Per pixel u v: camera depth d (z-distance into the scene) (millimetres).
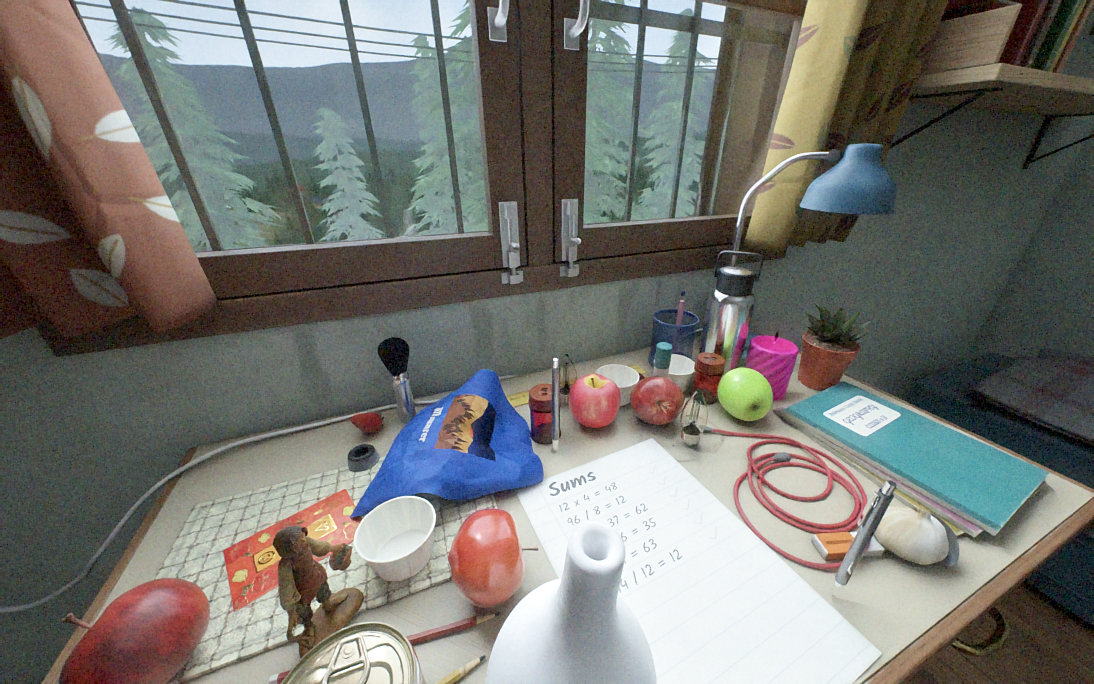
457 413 481
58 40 305
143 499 458
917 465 476
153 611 274
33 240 339
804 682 295
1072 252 1297
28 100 283
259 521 417
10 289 373
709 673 300
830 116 598
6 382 432
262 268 478
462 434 462
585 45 521
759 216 726
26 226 334
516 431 546
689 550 393
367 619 334
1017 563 383
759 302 908
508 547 320
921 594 355
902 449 502
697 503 445
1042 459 1002
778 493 460
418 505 396
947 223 1102
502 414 548
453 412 484
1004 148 1060
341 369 577
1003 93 697
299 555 283
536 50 500
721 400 581
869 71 602
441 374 648
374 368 597
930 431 535
